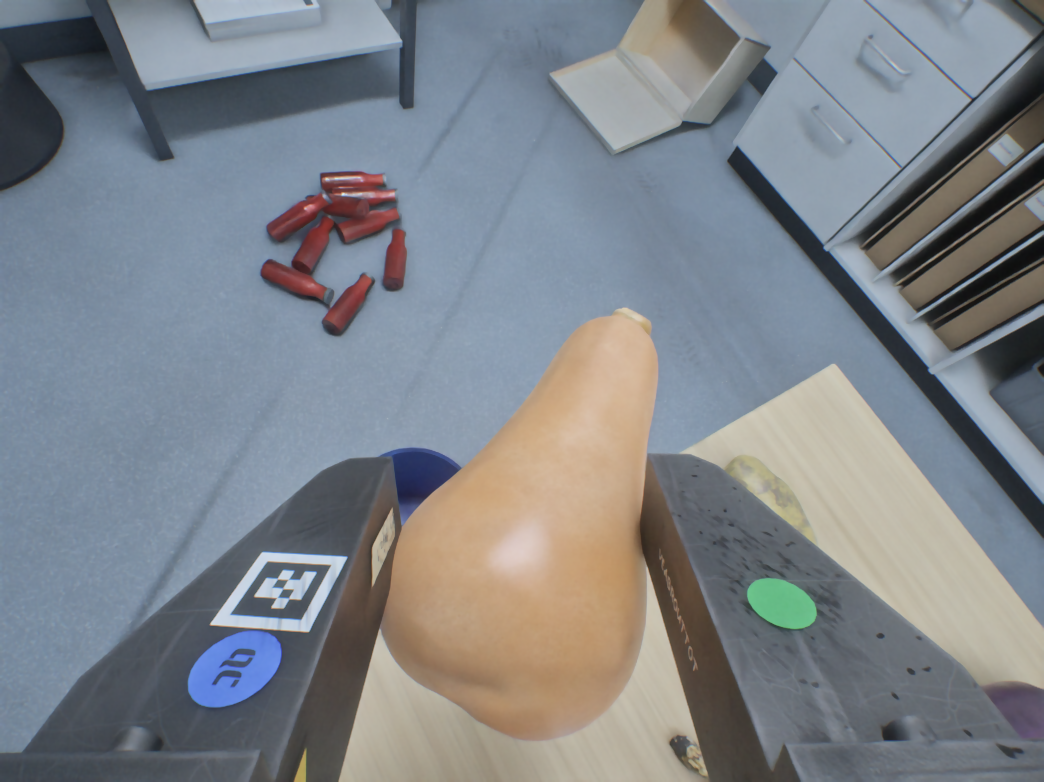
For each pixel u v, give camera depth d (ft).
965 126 4.383
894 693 0.243
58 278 4.205
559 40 6.808
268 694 0.245
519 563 0.373
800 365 5.327
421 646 0.376
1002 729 0.227
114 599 3.392
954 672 0.252
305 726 0.244
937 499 1.443
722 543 0.331
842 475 1.414
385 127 5.576
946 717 0.232
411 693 1.016
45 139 4.532
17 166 4.391
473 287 4.946
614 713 1.069
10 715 3.047
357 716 0.983
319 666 0.263
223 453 3.902
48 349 3.961
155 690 0.247
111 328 4.123
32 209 4.409
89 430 3.784
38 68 5.032
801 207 5.663
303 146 5.255
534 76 6.403
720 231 5.906
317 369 4.316
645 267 5.464
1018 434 5.047
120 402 3.907
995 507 5.072
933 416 5.396
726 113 6.853
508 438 0.469
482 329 4.776
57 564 3.408
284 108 5.417
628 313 0.565
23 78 4.317
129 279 4.320
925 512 1.417
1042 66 4.074
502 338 4.778
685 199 6.011
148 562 3.517
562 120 6.165
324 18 5.030
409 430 4.254
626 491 0.444
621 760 1.037
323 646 0.269
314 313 4.519
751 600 0.290
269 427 4.047
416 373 4.472
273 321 4.415
